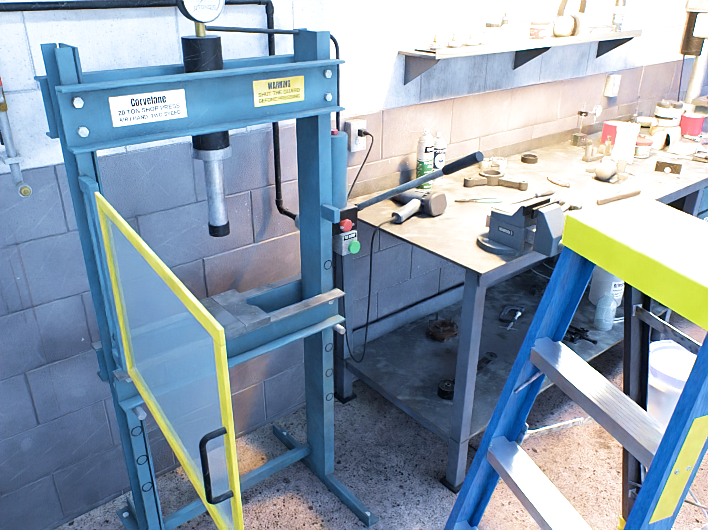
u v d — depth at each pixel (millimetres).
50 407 1893
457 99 2588
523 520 2091
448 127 2610
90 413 1989
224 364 792
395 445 2420
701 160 2847
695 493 2202
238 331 1665
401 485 2232
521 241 1866
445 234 2054
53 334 1820
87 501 2097
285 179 2163
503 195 2416
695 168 2761
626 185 2536
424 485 2232
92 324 1887
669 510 1156
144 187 1843
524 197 2363
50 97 1321
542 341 1477
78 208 1431
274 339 1815
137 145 1784
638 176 2649
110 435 2068
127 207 1831
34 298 1747
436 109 2526
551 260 3435
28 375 1813
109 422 2048
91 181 1275
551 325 1483
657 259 1127
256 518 2095
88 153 1303
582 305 2995
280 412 2559
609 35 2791
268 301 1908
